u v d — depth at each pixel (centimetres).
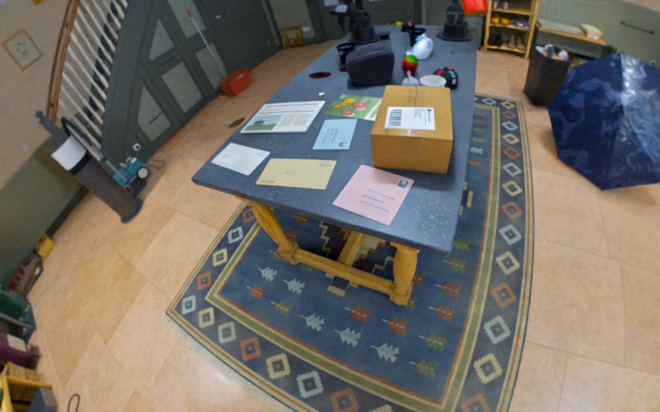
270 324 123.4
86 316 152.8
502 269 110.8
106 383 116.2
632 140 89.4
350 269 118.4
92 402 108.6
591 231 105.5
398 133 53.9
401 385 93.2
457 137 64.7
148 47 227.5
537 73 160.2
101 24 225.8
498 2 219.2
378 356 103.1
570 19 182.7
